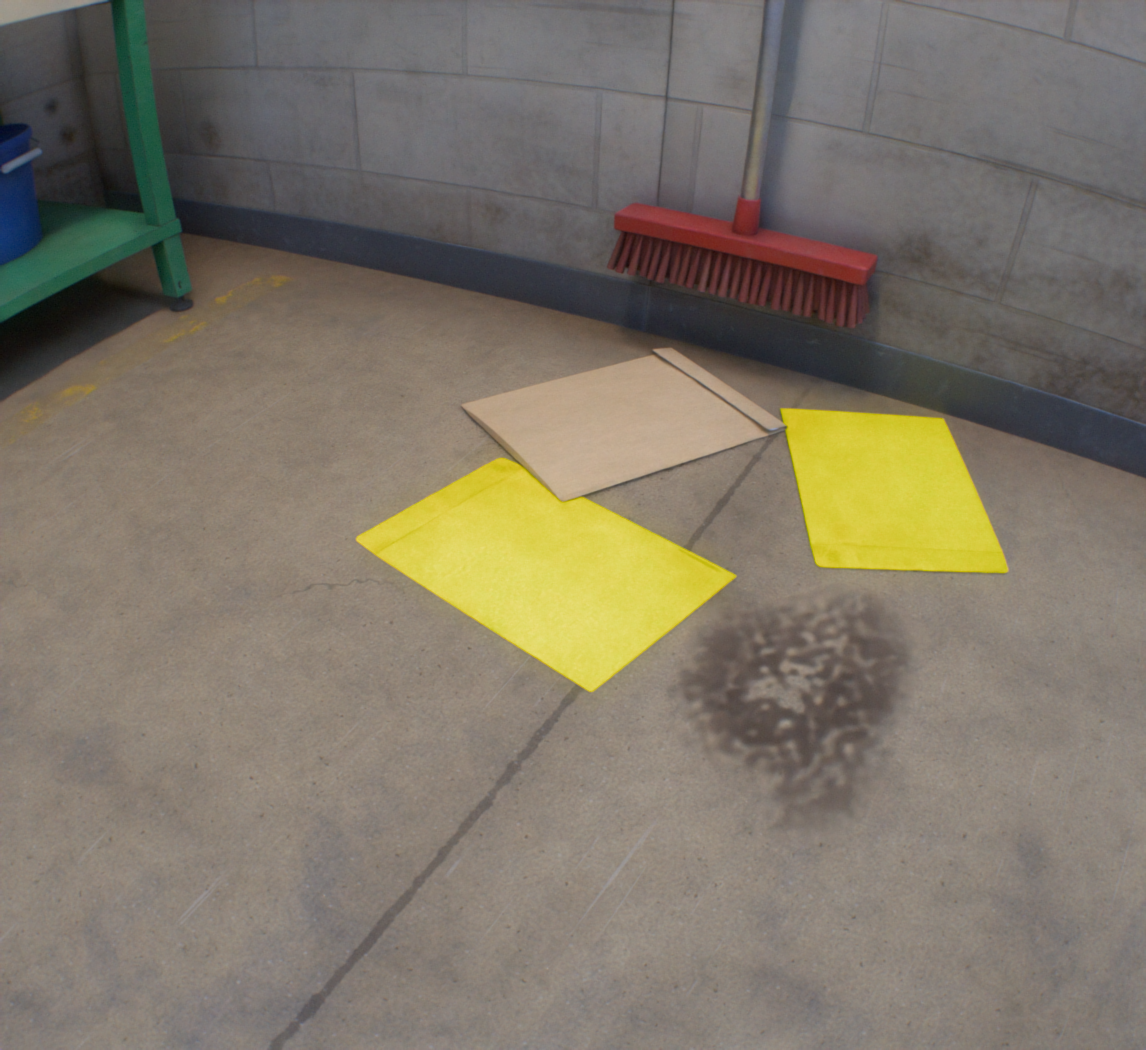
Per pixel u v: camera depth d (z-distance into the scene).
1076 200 0.983
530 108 1.248
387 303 1.517
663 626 0.955
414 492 1.118
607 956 0.664
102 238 1.325
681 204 1.262
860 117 1.045
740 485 1.150
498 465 1.164
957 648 0.940
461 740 0.834
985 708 0.874
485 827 0.760
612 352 1.401
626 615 0.965
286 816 0.755
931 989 0.630
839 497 1.129
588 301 1.462
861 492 1.139
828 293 1.185
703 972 0.653
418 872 0.720
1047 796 0.785
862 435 1.241
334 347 1.395
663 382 1.314
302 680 0.880
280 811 0.759
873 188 1.111
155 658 0.890
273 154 1.528
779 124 1.104
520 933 0.679
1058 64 0.862
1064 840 0.744
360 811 0.766
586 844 0.750
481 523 1.072
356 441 1.198
